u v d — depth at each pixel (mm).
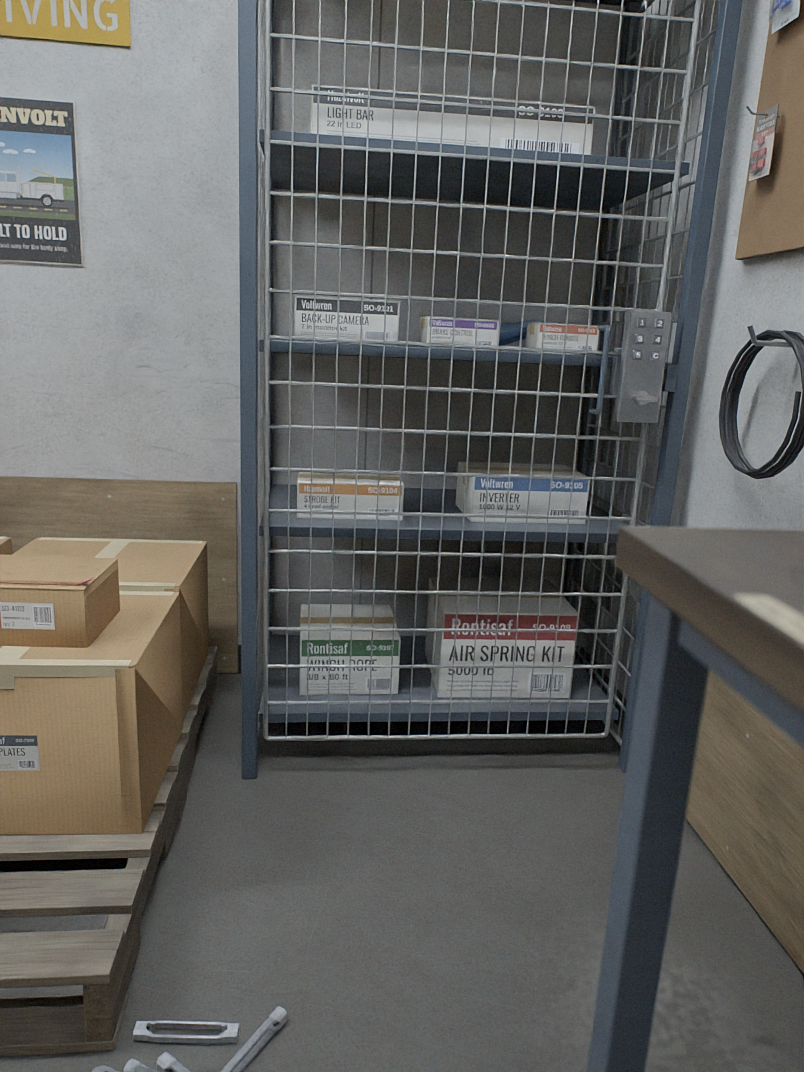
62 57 1962
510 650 2014
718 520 1690
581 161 1650
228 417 2232
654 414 1711
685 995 1301
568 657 2033
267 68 1494
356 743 2054
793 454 1339
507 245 2190
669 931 1443
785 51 1438
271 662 2197
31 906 1239
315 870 1561
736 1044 1213
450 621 1979
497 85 2082
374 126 1653
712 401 1726
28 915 1238
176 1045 1166
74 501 2234
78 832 1416
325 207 2116
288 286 2158
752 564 599
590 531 1883
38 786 1386
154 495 2253
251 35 1466
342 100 1635
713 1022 1251
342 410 2261
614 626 2264
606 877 1582
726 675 594
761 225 1505
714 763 1658
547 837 1701
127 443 2222
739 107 1638
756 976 1348
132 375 2176
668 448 1761
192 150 2047
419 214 2145
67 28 1940
